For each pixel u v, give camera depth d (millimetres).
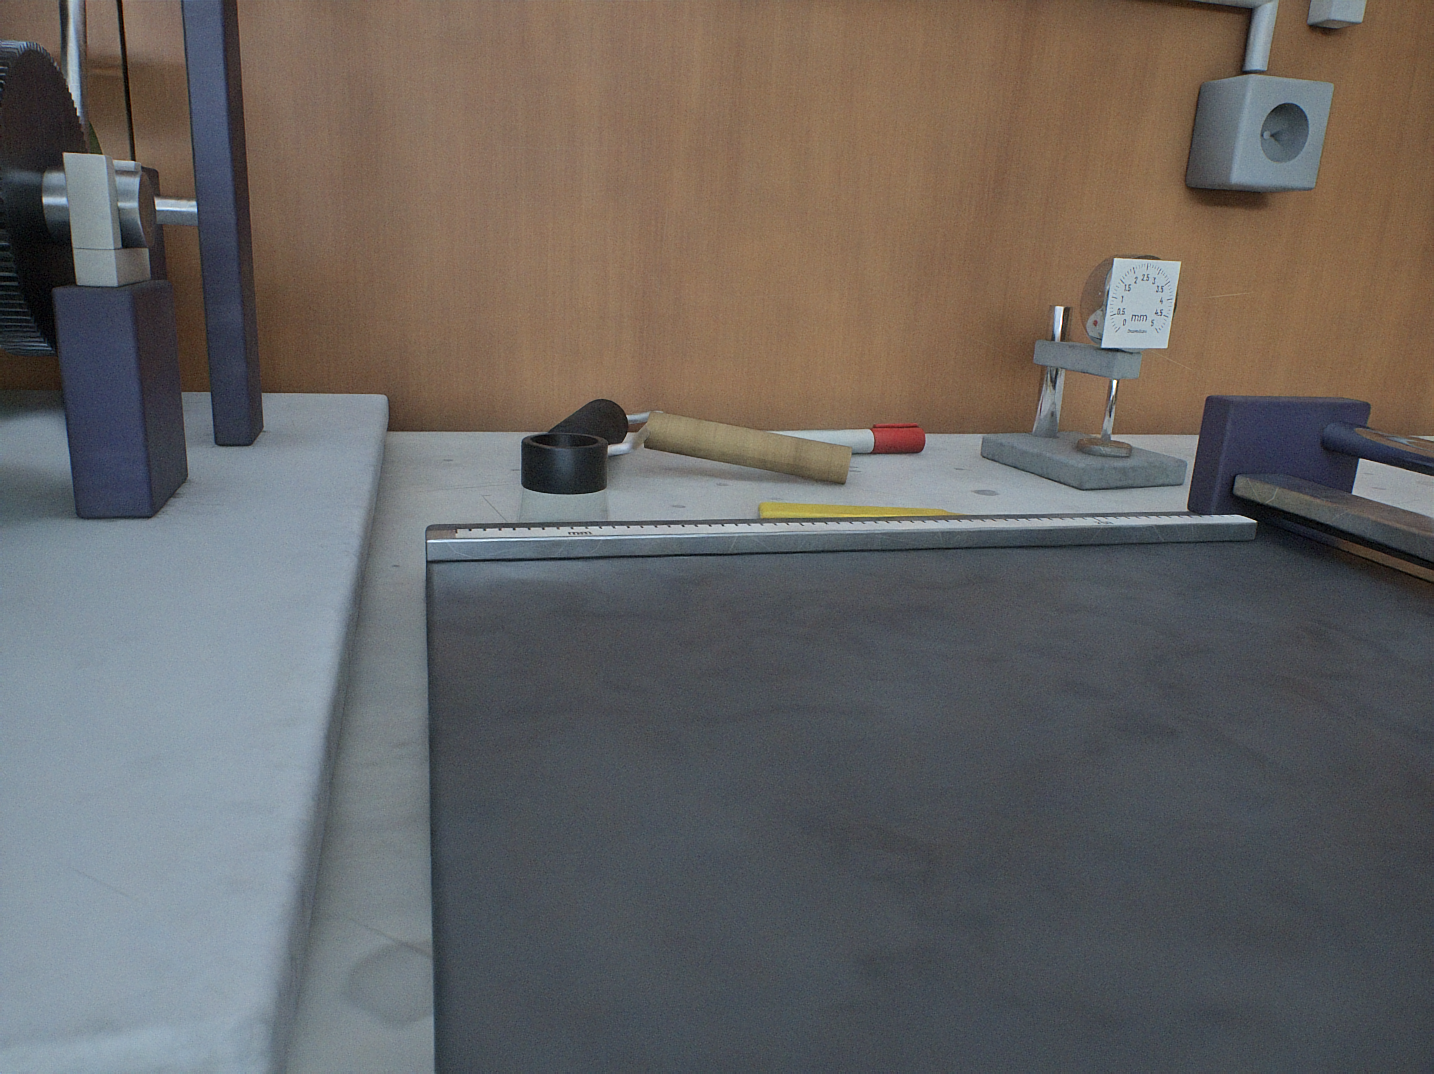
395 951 201
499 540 362
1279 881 199
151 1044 137
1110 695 279
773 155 711
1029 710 268
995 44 729
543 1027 153
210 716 224
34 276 336
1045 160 761
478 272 684
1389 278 862
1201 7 759
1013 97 742
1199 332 831
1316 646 324
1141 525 427
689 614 323
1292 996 168
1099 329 625
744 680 277
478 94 656
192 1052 138
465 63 650
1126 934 181
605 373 723
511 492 550
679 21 674
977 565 388
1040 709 269
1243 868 203
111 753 207
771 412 760
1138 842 210
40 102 345
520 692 262
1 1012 139
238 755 208
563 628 306
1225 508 475
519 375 709
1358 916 190
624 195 694
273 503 390
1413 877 203
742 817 211
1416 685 297
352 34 630
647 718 252
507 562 363
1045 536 417
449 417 705
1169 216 797
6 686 233
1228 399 465
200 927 158
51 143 354
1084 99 756
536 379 712
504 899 182
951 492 603
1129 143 773
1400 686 296
